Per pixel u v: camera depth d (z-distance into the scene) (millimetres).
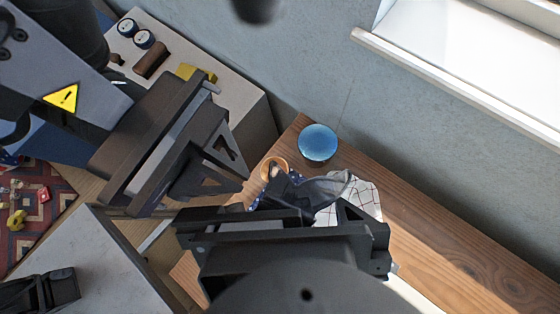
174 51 825
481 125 321
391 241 471
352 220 175
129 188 129
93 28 123
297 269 52
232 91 760
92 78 112
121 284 612
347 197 458
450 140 388
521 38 291
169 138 141
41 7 96
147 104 143
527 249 515
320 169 523
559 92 268
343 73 429
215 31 649
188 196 164
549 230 410
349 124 584
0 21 60
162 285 641
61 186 1391
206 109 148
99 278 621
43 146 1046
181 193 156
